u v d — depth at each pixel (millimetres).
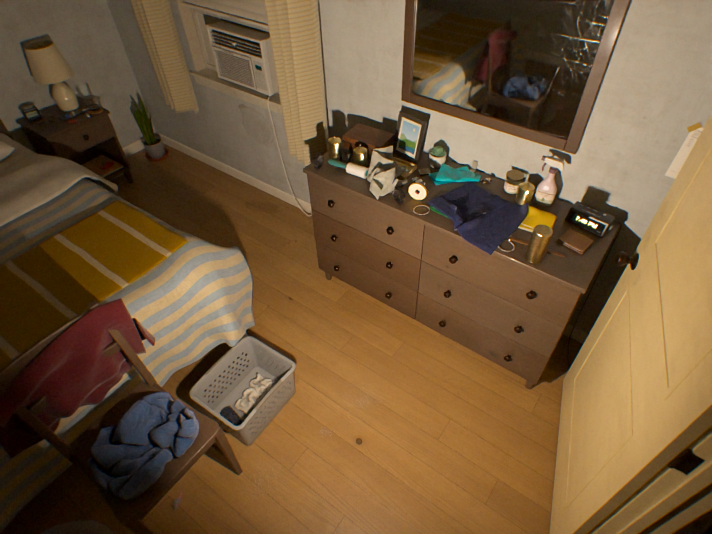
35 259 2073
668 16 1478
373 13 2087
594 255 1830
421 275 2237
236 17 2637
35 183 2457
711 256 1086
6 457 1656
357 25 2173
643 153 1766
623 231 2003
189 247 2134
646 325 1389
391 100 2315
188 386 2351
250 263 2971
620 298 1715
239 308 2402
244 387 2341
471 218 1960
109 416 1759
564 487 1817
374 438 2155
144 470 1521
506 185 2097
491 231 1928
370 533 1877
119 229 2212
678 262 1272
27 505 1958
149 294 1955
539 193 2023
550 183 1974
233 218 3292
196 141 3684
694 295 1122
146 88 3653
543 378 2371
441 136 2267
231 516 1924
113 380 1810
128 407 1785
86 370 1619
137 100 3746
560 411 2244
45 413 1579
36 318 1837
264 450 2118
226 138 3402
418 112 2262
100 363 1668
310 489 1997
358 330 2592
